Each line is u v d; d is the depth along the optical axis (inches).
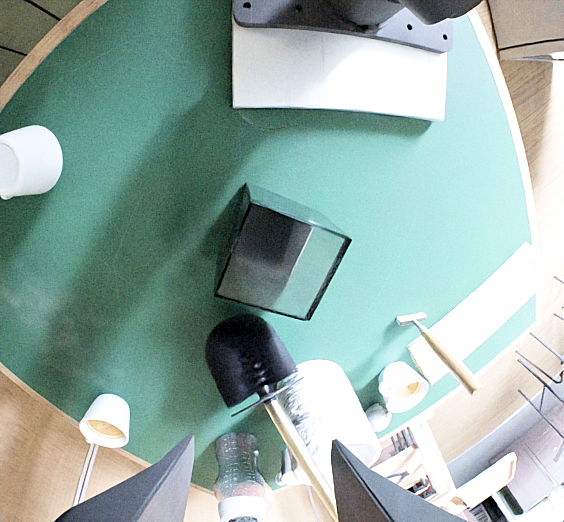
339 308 12.83
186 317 11.55
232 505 10.97
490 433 90.94
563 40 22.50
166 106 8.33
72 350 11.13
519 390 79.54
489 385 71.75
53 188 8.44
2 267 8.95
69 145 8.03
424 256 12.65
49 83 6.98
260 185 10.03
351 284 12.44
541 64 35.84
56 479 17.07
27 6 9.91
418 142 10.43
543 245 53.14
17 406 18.31
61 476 17.73
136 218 9.59
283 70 8.04
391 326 13.97
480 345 16.65
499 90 10.04
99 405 11.38
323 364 13.55
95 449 23.05
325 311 12.75
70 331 10.74
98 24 6.62
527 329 17.64
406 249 12.29
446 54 9.09
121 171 8.83
